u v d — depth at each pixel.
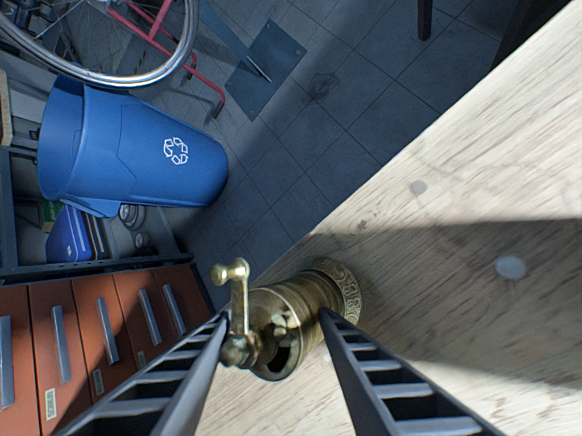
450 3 0.938
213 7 1.762
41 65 4.461
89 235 1.262
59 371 0.816
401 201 0.181
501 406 0.143
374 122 1.060
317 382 0.206
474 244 0.156
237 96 1.532
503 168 0.151
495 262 0.150
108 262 1.204
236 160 1.509
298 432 0.212
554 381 0.133
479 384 0.149
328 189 1.154
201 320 1.343
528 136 0.146
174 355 0.077
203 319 1.356
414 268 0.173
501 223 0.150
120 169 0.989
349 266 0.199
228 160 1.549
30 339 0.827
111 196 1.072
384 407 0.054
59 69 0.747
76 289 1.021
